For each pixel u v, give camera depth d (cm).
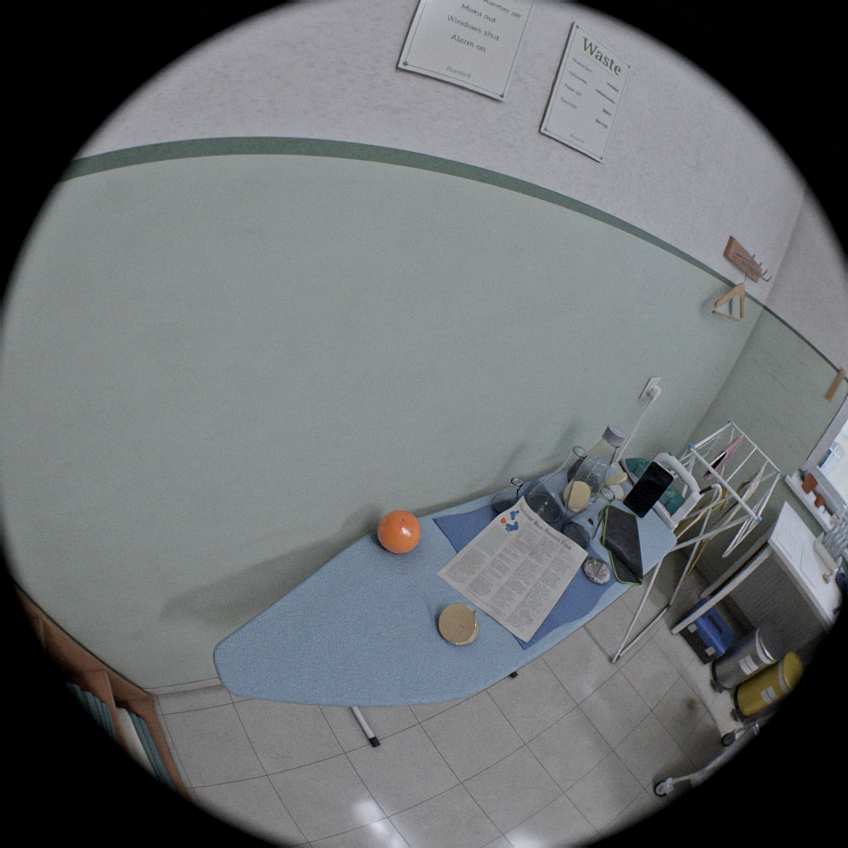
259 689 46.4
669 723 120.5
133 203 25.5
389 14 23.3
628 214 60.2
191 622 74.0
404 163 38.1
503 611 68.1
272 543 70.3
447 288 53.5
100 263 27.0
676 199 63.4
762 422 160.9
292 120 28.9
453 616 61.9
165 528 53.6
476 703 125.8
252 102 25.3
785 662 107.9
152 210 27.3
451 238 48.2
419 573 71.1
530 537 83.7
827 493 135.6
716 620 151.9
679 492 213.5
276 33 20.5
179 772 71.1
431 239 47.0
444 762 103.9
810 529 134.3
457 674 56.8
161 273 32.2
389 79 29.8
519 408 82.5
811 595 94.2
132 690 77.1
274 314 43.1
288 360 48.3
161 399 41.1
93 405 35.4
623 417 118.3
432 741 110.3
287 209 35.6
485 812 87.8
